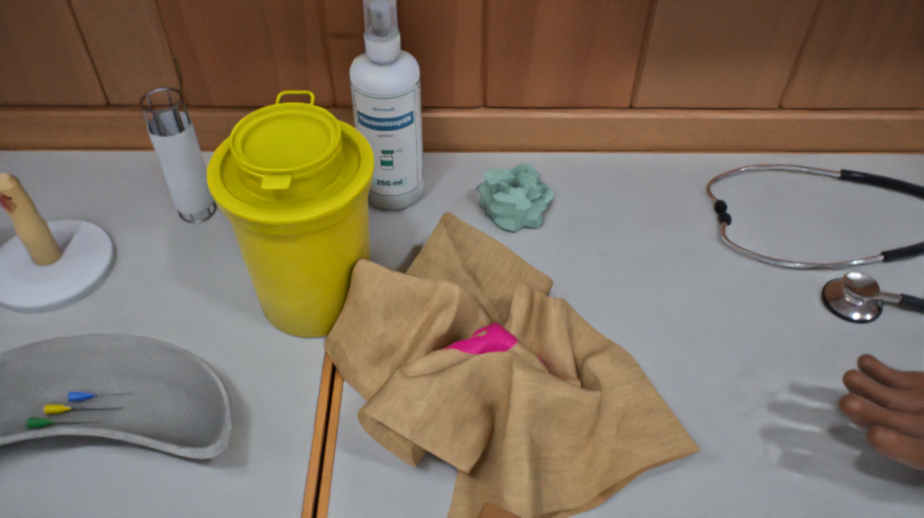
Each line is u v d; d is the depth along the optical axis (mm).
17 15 659
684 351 583
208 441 520
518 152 748
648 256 651
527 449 455
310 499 500
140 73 700
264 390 558
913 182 718
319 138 511
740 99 718
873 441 450
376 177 657
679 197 703
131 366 554
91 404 548
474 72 698
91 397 551
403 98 602
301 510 495
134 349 548
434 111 726
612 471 502
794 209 692
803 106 724
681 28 665
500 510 433
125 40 676
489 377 486
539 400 468
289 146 505
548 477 483
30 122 731
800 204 697
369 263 547
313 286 542
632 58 687
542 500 465
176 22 663
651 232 671
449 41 675
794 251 656
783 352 582
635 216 685
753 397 555
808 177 722
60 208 691
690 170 729
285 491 504
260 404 550
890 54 683
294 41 676
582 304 615
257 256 525
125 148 754
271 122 523
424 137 742
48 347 544
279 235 499
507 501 448
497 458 499
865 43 675
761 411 547
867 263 646
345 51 683
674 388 560
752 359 578
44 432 494
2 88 713
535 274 584
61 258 629
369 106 604
